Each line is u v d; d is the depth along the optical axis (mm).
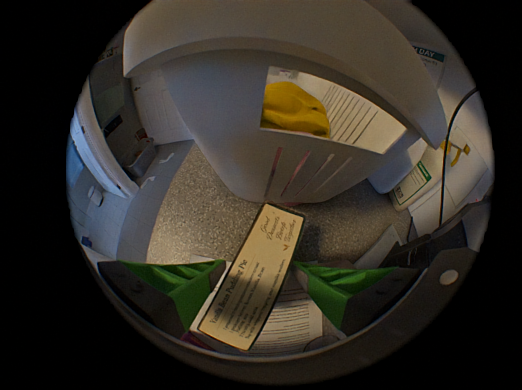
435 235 52
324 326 63
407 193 189
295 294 99
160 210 125
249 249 62
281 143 74
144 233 575
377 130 154
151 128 1071
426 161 141
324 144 76
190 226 129
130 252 362
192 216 139
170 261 87
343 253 144
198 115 53
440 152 102
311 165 98
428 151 136
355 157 90
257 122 60
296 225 78
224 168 100
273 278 52
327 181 127
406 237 168
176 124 1248
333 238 160
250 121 59
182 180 170
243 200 176
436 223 118
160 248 91
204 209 151
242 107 51
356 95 197
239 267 53
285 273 55
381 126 146
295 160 91
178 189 158
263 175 107
